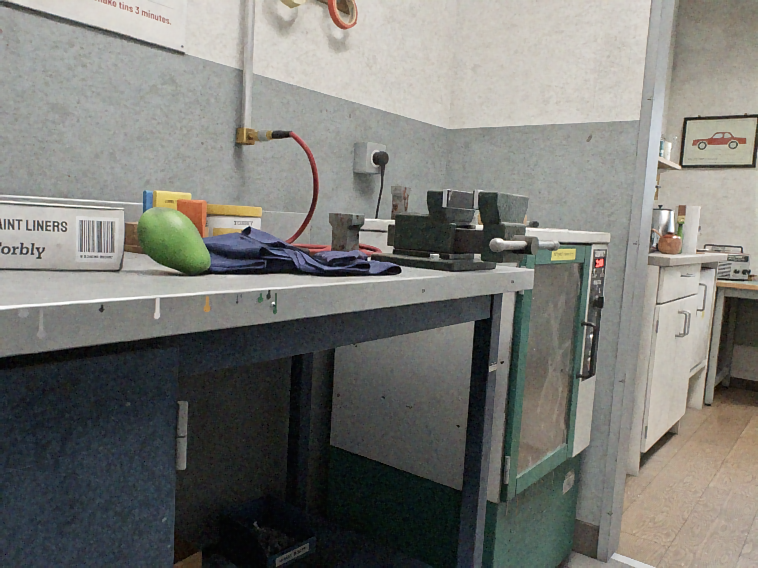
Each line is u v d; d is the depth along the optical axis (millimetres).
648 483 2484
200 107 1344
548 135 1919
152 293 586
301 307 728
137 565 615
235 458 1532
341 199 1738
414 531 1537
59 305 505
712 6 4146
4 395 500
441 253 1101
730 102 4110
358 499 1643
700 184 4240
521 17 1954
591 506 1893
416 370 1511
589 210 1854
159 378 612
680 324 2802
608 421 1850
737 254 3653
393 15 1831
